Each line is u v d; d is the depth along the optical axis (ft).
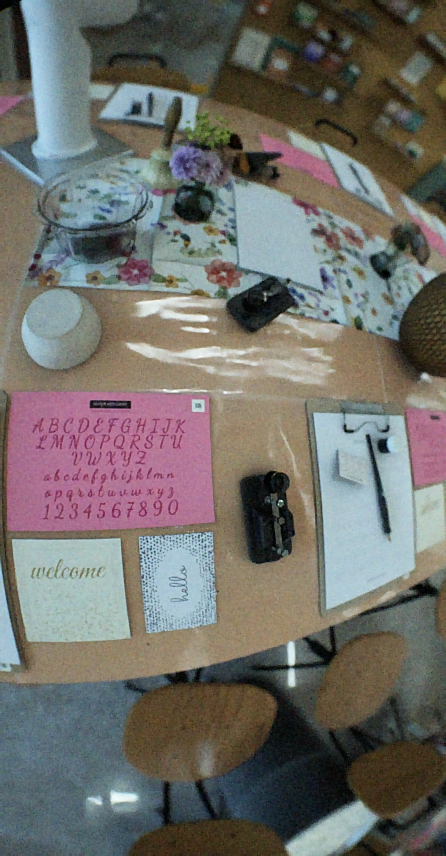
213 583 1.013
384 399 1.535
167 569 0.961
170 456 1.033
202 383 1.128
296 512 1.198
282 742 2.031
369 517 1.333
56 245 0.958
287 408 1.261
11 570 0.753
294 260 1.422
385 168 6.371
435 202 7.092
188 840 0.786
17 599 0.739
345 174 2.002
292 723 2.362
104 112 1.132
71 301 0.818
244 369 1.210
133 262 1.086
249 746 1.655
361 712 2.103
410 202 2.589
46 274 0.931
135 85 1.287
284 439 1.230
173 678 2.229
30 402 0.865
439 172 5.708
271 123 1.816
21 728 2.000
